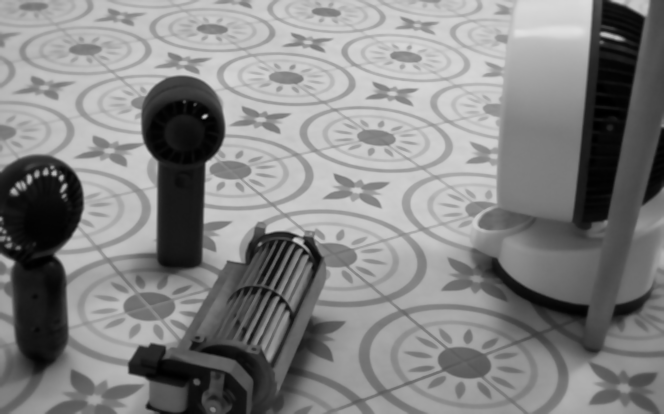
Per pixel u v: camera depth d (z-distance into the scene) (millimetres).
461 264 1273
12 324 1095
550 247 1188
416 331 1150
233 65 1726
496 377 1092
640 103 1009
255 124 1547
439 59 1824
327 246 1281
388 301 1195
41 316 1009
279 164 1448
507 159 1111
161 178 1164
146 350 943
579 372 1110
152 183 1375
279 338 1023
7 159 1397
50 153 1421
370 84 1706
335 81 1704
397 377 1080
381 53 1824
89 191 1344
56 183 968
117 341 1089
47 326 1016
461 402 1054
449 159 1505
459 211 1381
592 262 1167
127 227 1279
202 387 940
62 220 989
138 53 1738
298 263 1111
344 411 1028
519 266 1214
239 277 1127
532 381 1091
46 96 1572
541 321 1185
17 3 1902
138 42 1779
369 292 1206
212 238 1274
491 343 1142
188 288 1182
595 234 1225
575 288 1184
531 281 1206
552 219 1180
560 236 1204
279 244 1126
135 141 1471
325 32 1887
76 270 1191
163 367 939
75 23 1834
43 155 973
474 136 1576
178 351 943
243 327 1070
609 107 1071
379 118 1600
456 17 2017
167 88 1132
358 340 1128
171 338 1102
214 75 1685
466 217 1370
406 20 1977
